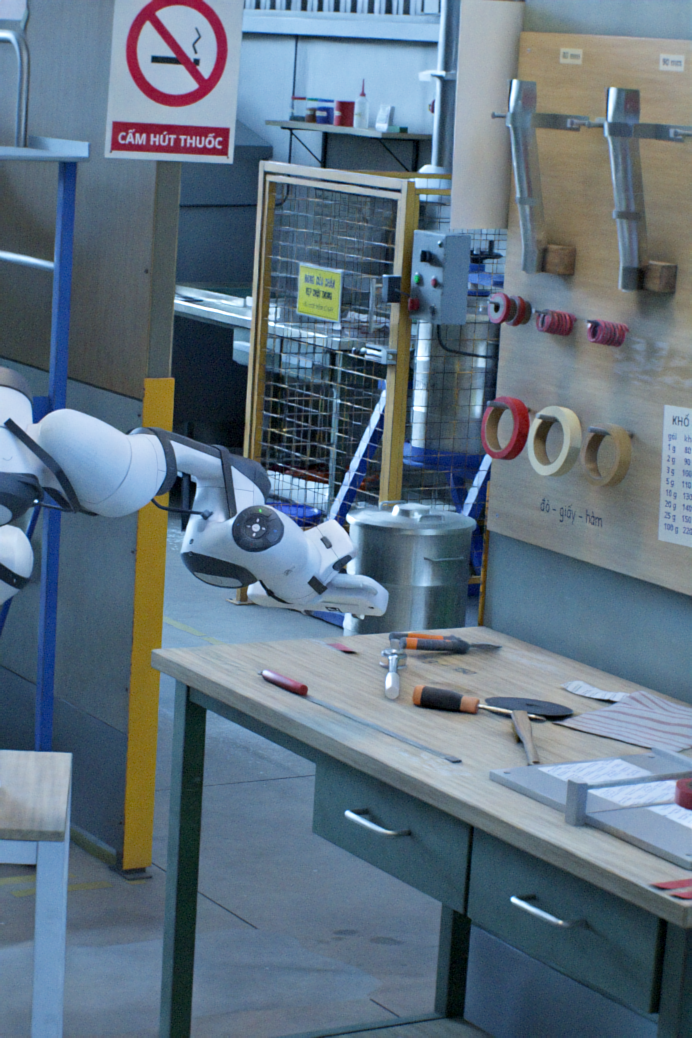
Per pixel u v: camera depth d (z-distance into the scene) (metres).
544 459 4.348
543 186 4.403
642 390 4.197
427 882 3.666
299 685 4.053
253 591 3.864
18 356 6.250
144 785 5.860
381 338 9.102
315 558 3.756
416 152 9.919
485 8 4.424
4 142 6.280
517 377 4.489
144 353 5.696
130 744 5.824
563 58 4.339
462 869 3.591
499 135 4.483
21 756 4.041
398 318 7.936
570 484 4.371
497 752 3.793
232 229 10.704
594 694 4.152
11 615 6.338
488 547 4.619
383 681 4.180
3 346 6.322
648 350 4.180
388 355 7.948
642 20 4.186
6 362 6.310
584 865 3.314
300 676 4.180
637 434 4.213
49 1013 3.721
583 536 4.346
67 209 5.618
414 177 8.888
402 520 7.700
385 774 3.708
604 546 4.298
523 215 4.323
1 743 6.419
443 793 3.584
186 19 5.586
